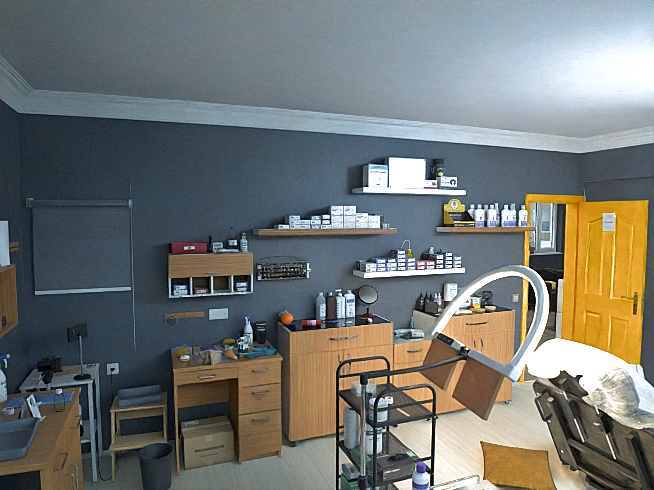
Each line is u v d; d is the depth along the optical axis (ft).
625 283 14.689
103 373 10.954
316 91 10.101
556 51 7.459
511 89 9.793
